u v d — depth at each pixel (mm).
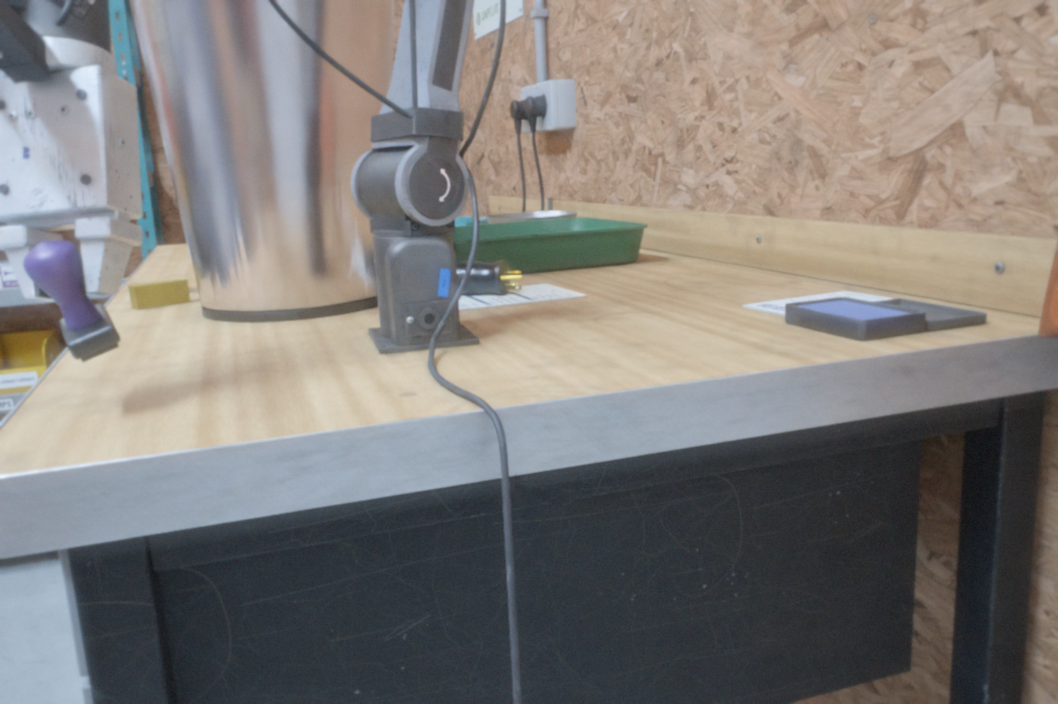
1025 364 627
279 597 563
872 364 585
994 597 706
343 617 579
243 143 789
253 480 471
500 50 632
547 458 523
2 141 519
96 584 487
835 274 904
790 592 691
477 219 670
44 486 439
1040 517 726
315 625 574
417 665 602
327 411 519
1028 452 688
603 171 1475
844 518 694
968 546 724
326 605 573
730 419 558
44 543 444
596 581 634
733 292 875
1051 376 637
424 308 670
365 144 842
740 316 749
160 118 831
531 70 1750
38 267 501
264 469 471
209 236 829
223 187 805
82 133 511
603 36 1417
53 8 512
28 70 501
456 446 503
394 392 555
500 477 516
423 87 673
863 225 859
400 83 691
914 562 726
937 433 663
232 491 468
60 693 1841
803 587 694
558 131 1648
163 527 461
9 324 2557
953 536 819
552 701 641
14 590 2319
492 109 2021
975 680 733
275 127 787
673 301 841
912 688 895
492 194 2095
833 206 929
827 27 907
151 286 964
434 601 597
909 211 827
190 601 545
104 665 497
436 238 667
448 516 551
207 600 549
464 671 614
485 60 2031
